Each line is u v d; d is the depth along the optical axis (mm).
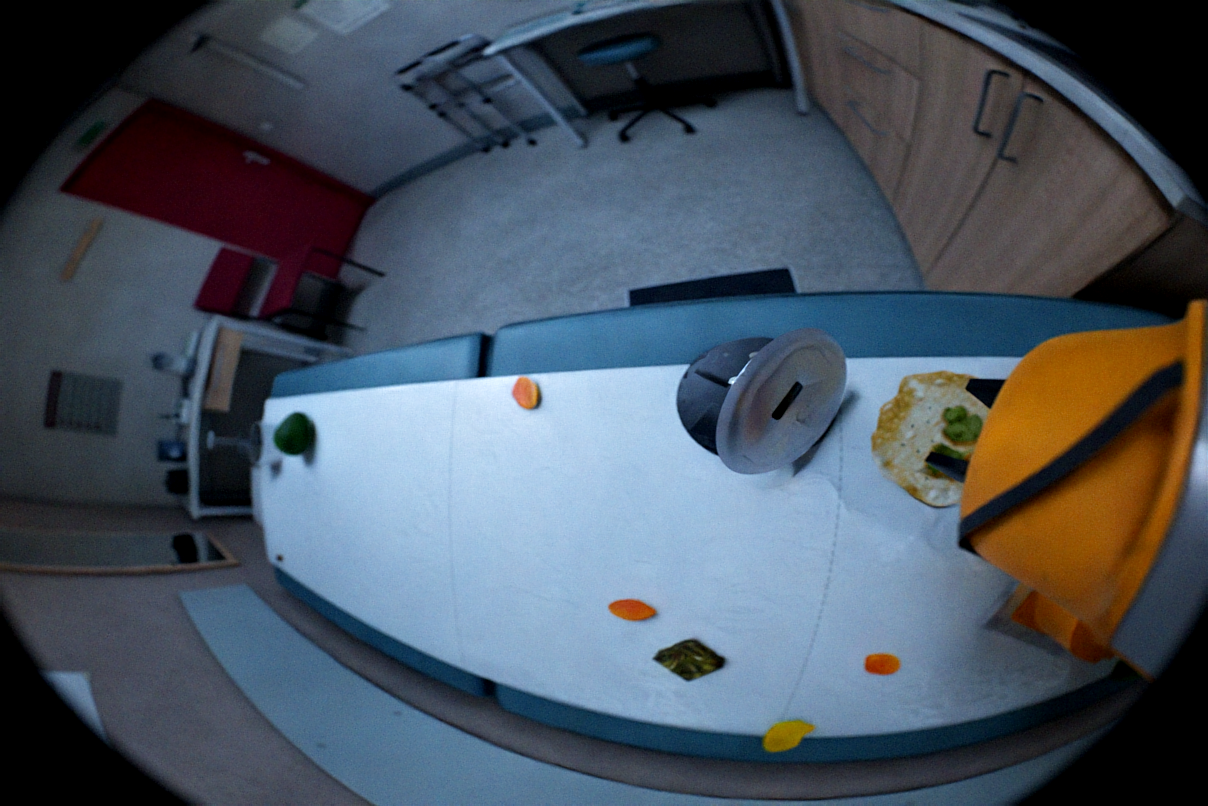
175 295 1046
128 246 704
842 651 231
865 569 244
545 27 597
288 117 1010
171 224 885
